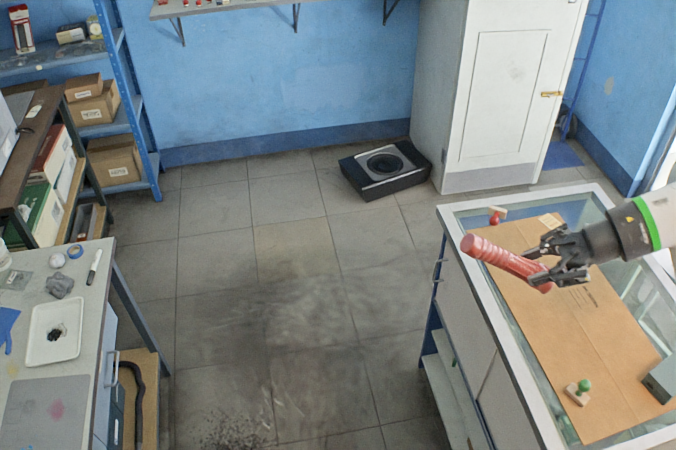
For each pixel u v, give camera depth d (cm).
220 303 234.5
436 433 190.6
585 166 308.9
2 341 124.5
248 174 301.2
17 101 204.1
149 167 266.7
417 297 237.5
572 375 106.9
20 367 119.9
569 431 135.6
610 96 286.2
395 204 282.7
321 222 272.6
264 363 212.5
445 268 159.1
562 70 242.1
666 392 98.4
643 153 266.1
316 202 283.7
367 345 219.2
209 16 247.5
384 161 290.6
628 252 81.7
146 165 265.4
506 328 116.5
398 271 248.7
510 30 220.9
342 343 220.0
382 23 270.7
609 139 294.7
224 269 249.2
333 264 251.9
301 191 290.2
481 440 159.5
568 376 106.7
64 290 135.8
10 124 175.6
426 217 275.4
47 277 138.0
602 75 289.8
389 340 220.9
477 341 139.5
